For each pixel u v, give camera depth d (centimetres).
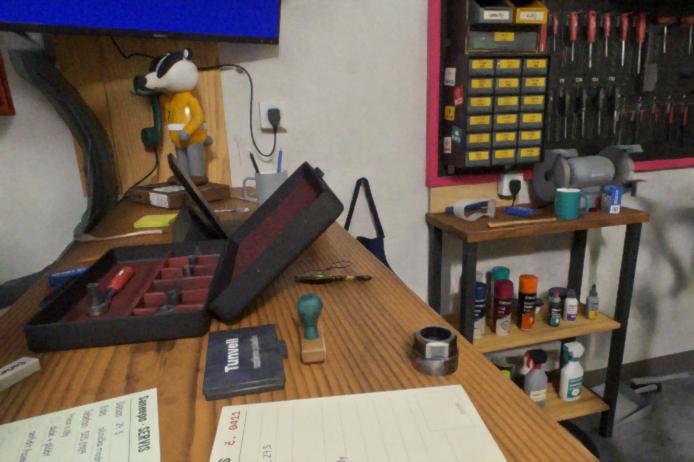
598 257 204.3
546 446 33.9
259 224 79.0
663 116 191.5
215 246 79.4
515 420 36.8
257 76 148.7
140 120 142.0
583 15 170.6
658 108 189.8
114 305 60.4
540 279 199.0
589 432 194.0
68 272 71.4
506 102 154.0
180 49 140.0
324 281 66.7
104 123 139.7
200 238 81.1
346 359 46.6
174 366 46.5
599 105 177.2
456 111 156.0
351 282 67.1
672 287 220.7
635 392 210.3
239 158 153.7
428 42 158.9
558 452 33.3
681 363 235.9
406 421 37.1
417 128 167.3
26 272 145.7
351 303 59.9
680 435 190.4
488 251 188.5
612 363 181.8
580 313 185.2
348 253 80.4
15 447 35.7
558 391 195.6
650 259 212.5
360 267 73.2
